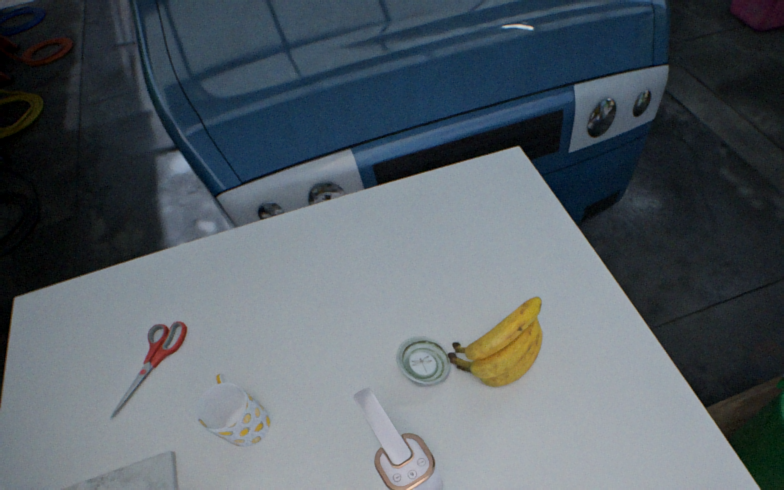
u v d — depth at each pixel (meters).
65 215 2.100
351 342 0.724
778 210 1.897
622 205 1.946
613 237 1.863
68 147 2.353
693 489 0.594
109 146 2.333
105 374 0.720
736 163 2.041
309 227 0.847
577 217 1.476
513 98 1.053
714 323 1.651
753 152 2.072
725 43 2.511
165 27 1.011
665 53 1.146
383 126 1.002
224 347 0.732
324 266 0.801
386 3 1.032
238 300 0.775
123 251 1.966
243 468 0.636
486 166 0.903
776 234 1.835
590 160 1.261
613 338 0.705
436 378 0.671
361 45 0.991
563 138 1.157
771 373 1.549
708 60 2.436
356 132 0.995
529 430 0.642
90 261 1.949
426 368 0.681
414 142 1.026
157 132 2.364
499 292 0.756
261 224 0.858
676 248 1.822
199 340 0.741
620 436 0.632
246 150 0.973
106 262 1.941
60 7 3.187
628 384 0.668
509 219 0.832
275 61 0.979
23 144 2.391
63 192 2.180
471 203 0.856
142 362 0.727
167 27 1.011
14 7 3.252
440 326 0.730
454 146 1.059
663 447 0.622
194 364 0.720
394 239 0.823
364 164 1.022
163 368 0.719
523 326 0.615
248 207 1.028
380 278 0.782
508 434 0.641
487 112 1.042
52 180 2.230
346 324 0.741
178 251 0.837
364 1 1.031
